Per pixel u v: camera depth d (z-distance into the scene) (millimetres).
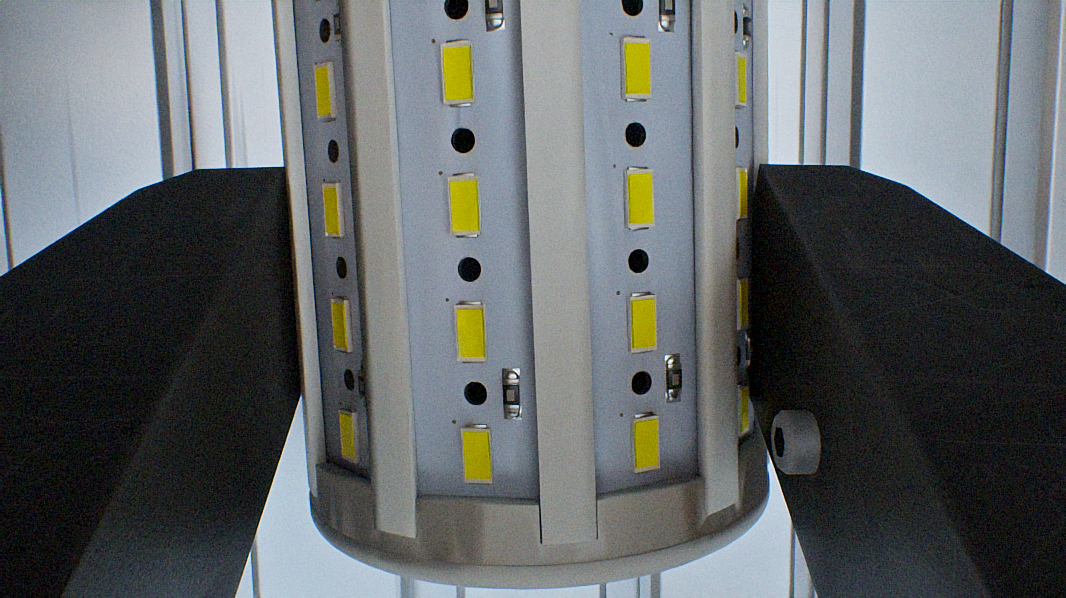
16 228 127
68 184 127
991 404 61
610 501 80
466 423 81
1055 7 139
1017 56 147
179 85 134
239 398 77
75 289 73
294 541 137
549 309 77
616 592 157
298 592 139
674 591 145
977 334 68
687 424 85
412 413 82
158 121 127
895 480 60
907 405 61
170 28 130
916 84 137
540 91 74
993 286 74
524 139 76
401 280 80
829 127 146
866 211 85
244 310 79
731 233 84
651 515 82
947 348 66
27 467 56
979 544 50
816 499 76
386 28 77
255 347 82
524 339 79
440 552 82
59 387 62
